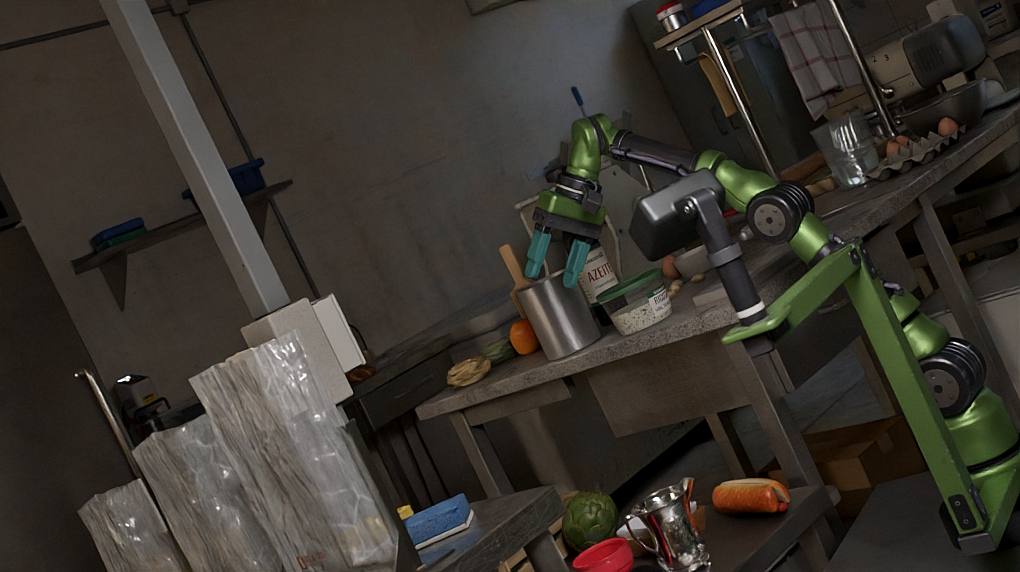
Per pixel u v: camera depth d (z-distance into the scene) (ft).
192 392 14.818
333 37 17.680
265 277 6.197
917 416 5.012
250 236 6.204
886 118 10.674
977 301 9.331
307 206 16.611
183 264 15.194
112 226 14.725
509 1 19.957
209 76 16.104
